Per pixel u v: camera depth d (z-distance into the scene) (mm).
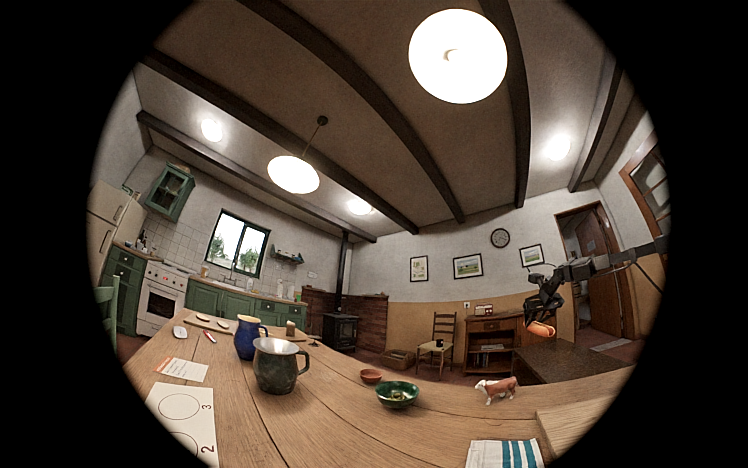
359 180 1902
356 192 1912
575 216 1719
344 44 590
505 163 1366
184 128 790
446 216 2551
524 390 190
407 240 3047
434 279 2428
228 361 279
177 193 1020
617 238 607
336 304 2707
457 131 1170
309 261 2952
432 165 1439
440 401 275
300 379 358
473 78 374
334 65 657
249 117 895
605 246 813
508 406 160
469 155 1389
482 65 315
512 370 856
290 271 2577
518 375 757
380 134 1302
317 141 1370
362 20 442
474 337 1647
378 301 2887
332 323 2317
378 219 2796
